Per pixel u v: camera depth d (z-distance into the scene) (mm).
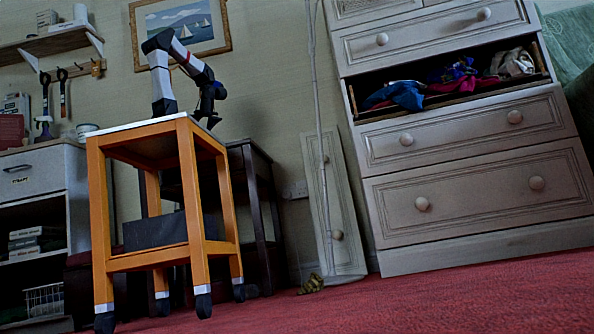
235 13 2393
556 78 1556
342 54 1696
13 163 1986
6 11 2659
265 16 2357
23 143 2084
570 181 1461
